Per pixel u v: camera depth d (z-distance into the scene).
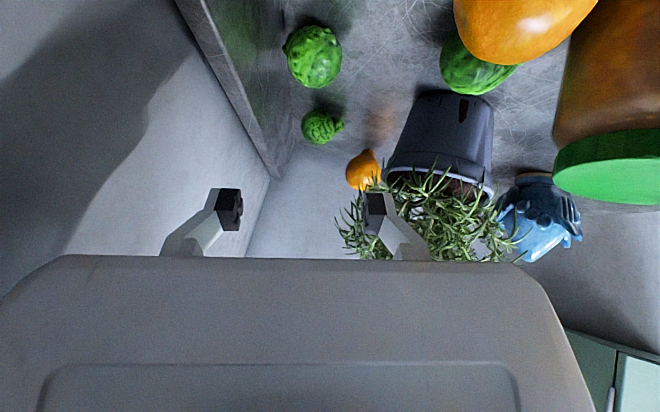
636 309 0.699
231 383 0.087
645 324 0.697
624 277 0.707
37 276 0.101
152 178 0.194
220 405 0.084
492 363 0.095
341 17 0.258
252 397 0.085
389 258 0.295
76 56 0.116
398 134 0.459
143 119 0.167
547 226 0.399
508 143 0.387
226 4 0.163
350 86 0.364
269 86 0.303
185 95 0.203
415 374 0.092
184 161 0.230
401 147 0.325
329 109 0.444
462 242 0.257
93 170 0.142
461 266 0.118
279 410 0.084
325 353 0.092
